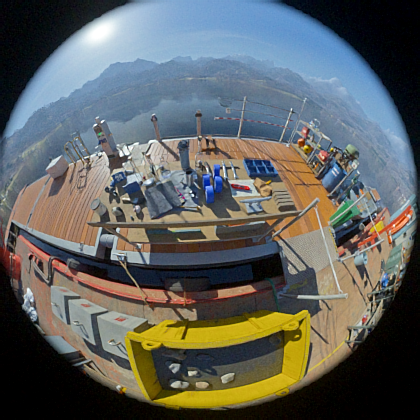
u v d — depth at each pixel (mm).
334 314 601
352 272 919
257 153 2630
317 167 2243
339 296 313
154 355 388
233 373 278
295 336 382
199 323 784
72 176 2276
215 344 393
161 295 1151
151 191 897
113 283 1147
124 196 883
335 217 1461
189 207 817
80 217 1574
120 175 938
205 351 471
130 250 1365
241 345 493
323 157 1941
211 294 1189
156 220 774
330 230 1448
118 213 763
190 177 858
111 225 709
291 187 2045
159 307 991
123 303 944
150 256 1345
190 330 633
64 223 1452
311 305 854
